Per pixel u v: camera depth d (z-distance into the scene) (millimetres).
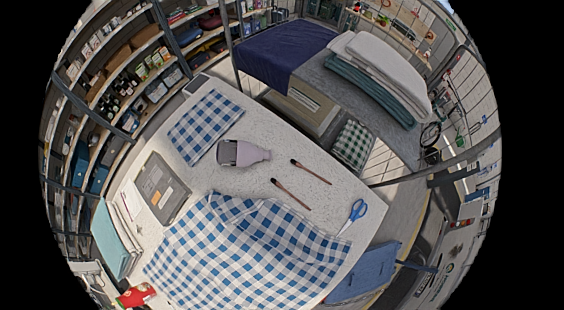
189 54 1695
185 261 306
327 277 294
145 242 312
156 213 318
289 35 464
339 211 366
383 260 817
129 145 1314
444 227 858
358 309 710
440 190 1143
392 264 775
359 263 843
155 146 433
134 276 238
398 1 902
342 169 408
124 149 1258
